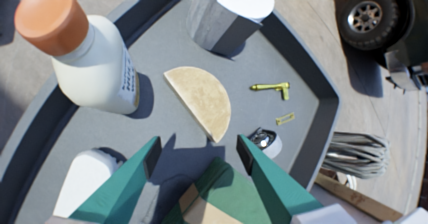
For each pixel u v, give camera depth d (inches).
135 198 2.35
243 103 11.58
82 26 2.27
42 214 6.03
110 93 3.95
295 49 11.73
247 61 11.92
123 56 4.60
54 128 6.72
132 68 6.36
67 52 2.31
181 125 9.81
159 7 9.09
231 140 11.07
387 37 53.26
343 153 14.33
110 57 3.56
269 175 2.46
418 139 228.83
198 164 10.09
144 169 2.90
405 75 48.91
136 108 8.32
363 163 12.14
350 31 68.28
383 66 93.11
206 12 7.29
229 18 7.03
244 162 3.51
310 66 12.18
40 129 5.55
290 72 13.69
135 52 8.90
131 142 8.62
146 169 2.91
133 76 6.54
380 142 11.17
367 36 59.71
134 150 8.65
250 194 8.83
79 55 2.65
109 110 5.48
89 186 5.70
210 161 10.41
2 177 3.87
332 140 16.00
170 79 8.52
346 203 13.89
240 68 11.64
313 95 14.79
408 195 197.26
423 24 35.44
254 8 7.00
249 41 12.11
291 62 13.23
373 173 11.23
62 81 2.94
